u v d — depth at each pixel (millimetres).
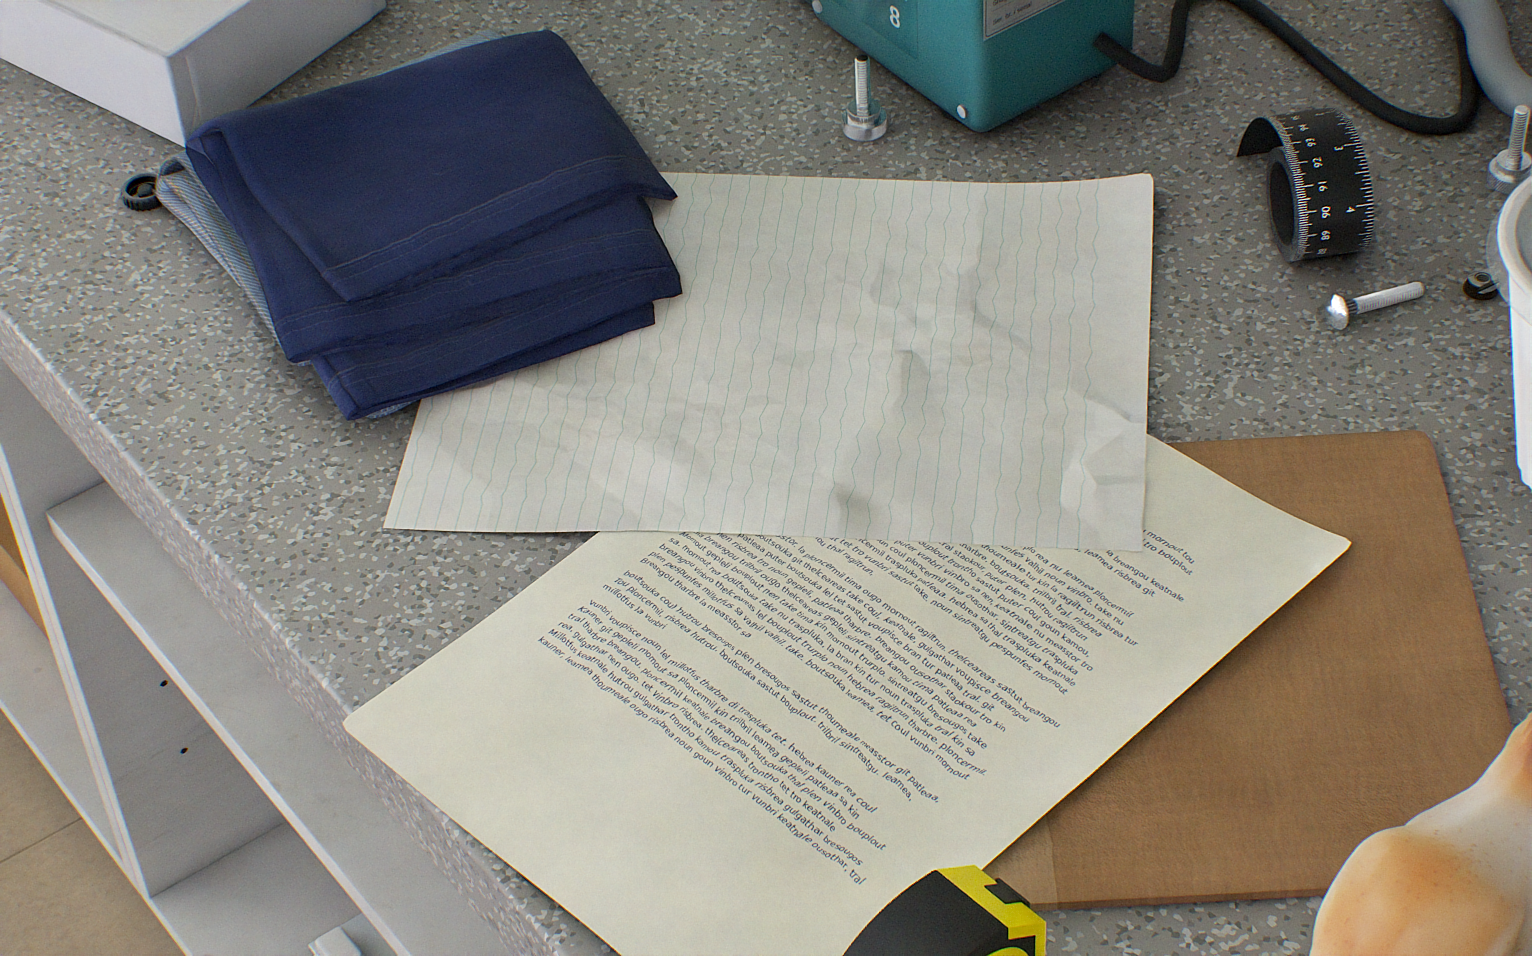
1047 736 965
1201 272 1143
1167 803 944
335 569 1046
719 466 1069
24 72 1279
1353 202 1114
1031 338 1118
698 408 1097
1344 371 1097
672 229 1177
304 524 1064
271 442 1097
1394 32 1253
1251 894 918
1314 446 1062
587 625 1015
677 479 1064
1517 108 1150
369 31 1290
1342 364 1100
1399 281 1133
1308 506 1039
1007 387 1097
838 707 978
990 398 1092
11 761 2194
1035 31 1181
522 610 1024
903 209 1179
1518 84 1186
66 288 1169
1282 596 999
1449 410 1079
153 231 1193
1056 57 1199
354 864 1445
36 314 1158
